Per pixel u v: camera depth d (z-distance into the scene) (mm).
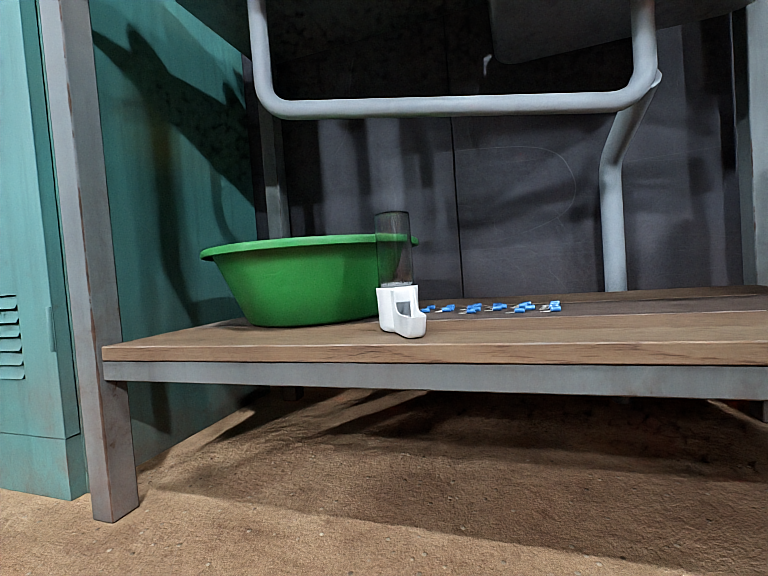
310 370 357
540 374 292
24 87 488
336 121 841
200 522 441
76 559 395
